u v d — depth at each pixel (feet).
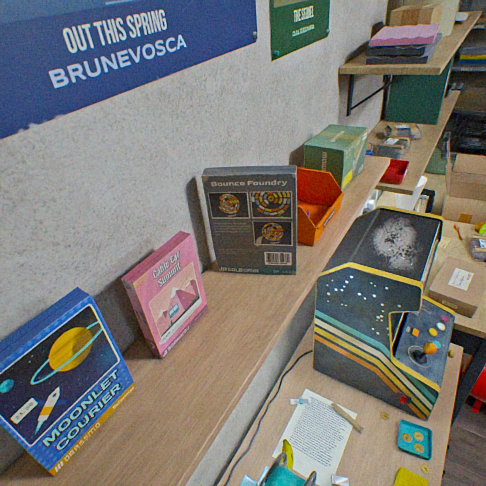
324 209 2.549
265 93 2.248
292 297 1.896
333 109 3.369
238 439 3.493
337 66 3.172
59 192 1.246
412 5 3.673
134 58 1.356
